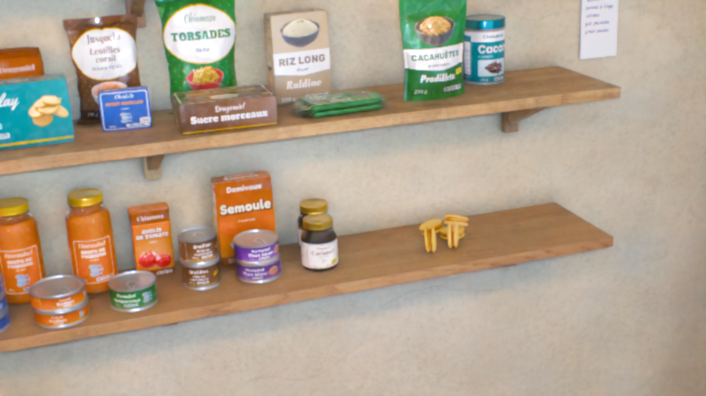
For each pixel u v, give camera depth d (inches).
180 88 69.87
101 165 73.06
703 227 93.01
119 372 78.43
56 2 68.65
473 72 76.81
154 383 79.69
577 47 82.92
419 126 80.42
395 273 72.95
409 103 71.78
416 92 72.07
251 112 66.35
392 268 73.87
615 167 87.76
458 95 73.52
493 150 83.28
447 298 86.21
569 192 86.99
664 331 95.29
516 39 80.88
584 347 92.71
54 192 72.54
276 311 81.27
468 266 74.65
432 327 86.61
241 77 74.47
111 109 66.96
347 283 71.77
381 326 84.91
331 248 73.45
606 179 87.84
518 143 83.85
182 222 76.39
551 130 84.51
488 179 83.96
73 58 67.97
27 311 69.11
